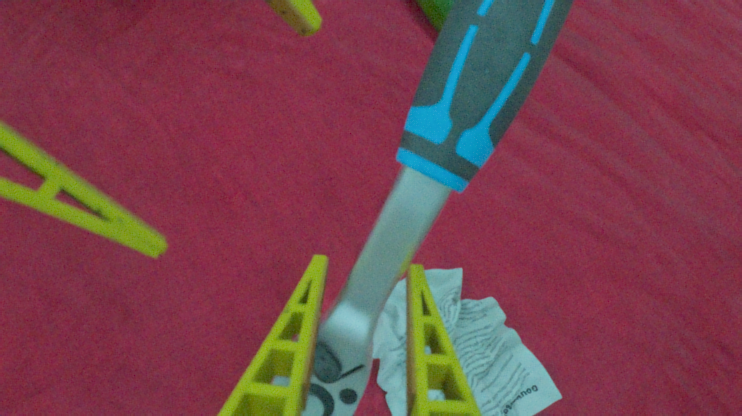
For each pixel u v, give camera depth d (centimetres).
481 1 12.1
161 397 30.8
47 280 32.6
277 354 12.2
